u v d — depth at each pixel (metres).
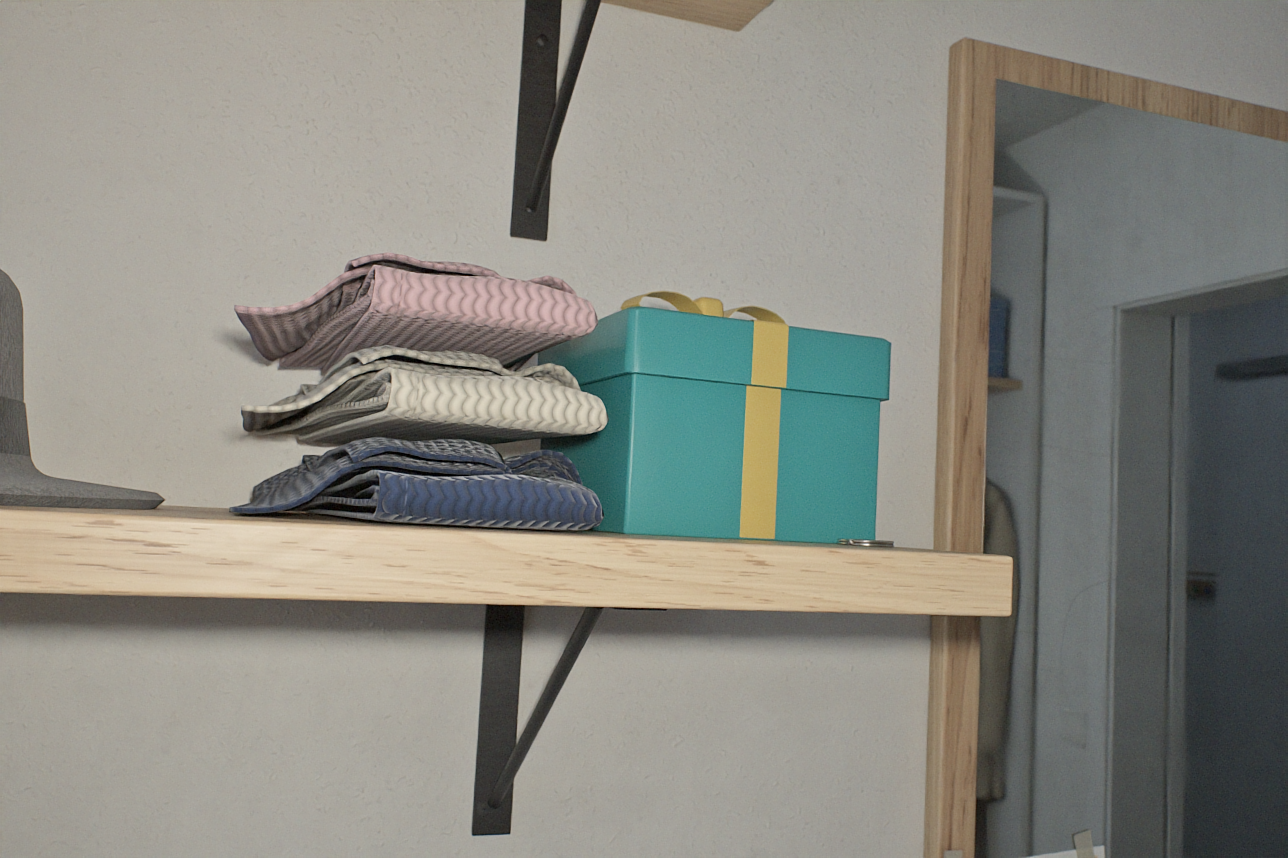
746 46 0.782
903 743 0.792
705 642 0.745
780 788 0.757
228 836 0.638
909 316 0.815
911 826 0.790
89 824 0.615
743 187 0.775
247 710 0.646
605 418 0.448
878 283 0.807
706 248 0.762
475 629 0.693
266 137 0.668
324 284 0.675
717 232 0.766
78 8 0.637
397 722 0.674
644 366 0.493
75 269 0.629
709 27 0.773
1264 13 0.954
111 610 0.625
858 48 0.813
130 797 0.622
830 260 0.795
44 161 0.626
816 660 0.772
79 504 0.416
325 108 0.681
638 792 0.723
